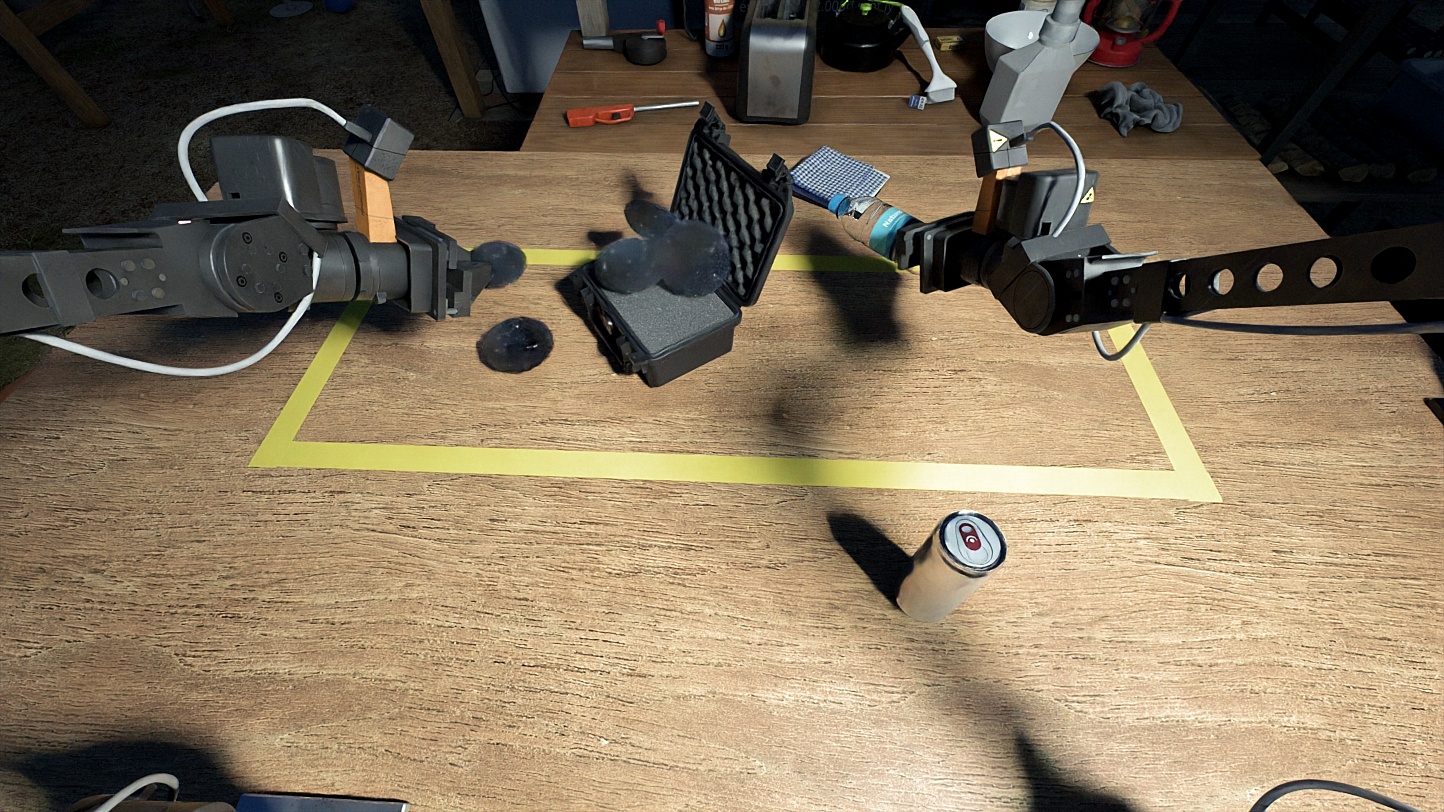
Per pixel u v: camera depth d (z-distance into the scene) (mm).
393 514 628
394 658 540
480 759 490
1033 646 537
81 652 547
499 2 2600
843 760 486
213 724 509
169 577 590
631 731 501
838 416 695
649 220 703
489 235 913
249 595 577
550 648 543
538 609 564
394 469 661
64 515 633
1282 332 287
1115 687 515
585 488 643
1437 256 235
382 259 472
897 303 808
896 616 555
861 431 682
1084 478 640
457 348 771
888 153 1108
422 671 533
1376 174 1322
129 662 541
